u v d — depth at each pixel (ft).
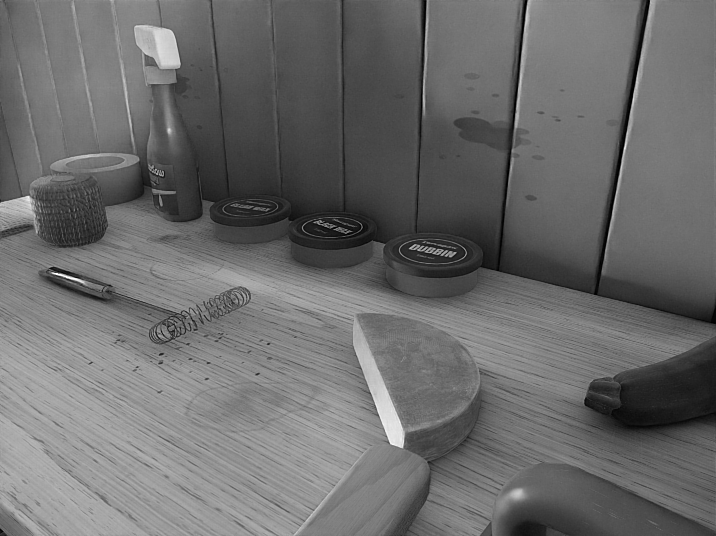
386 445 0.995
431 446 1.093
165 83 2.230
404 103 1.942
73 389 1.336
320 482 1.069
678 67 1.468
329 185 2.243
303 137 2.238
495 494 1.041
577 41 1.581
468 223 1.953
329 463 1.114
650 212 1.617
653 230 1.628
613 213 1.677
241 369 1.408
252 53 2.245
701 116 1.474
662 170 1.566
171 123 2.273
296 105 2.206
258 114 2.332
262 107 2.307
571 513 0.667
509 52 1.693
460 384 1.197
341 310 1.683
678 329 1.575
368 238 1.971
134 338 1.543
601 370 1.398
